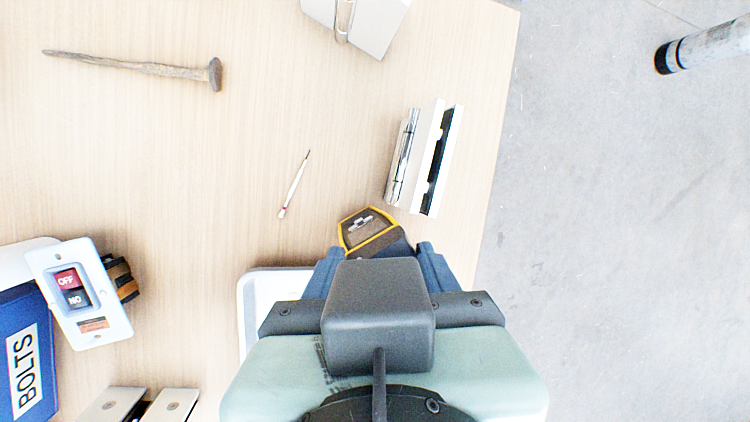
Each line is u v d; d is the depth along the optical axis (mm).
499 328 86
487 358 74
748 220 1904
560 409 1743
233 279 285
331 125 281
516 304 1475
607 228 1544
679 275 1802
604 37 1311
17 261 198
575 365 1695
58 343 254
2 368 207
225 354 297
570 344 1646
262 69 256
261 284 292
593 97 1358
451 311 96
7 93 212
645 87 1431
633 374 1878
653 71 1426
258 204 278
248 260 285
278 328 93
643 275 1702
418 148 224
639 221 1602
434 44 291
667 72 1397
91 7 216
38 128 222
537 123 1304
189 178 258
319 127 279
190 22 235
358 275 85
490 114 321
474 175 331
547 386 1666
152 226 257
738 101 1646
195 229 267
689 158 1619
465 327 88
